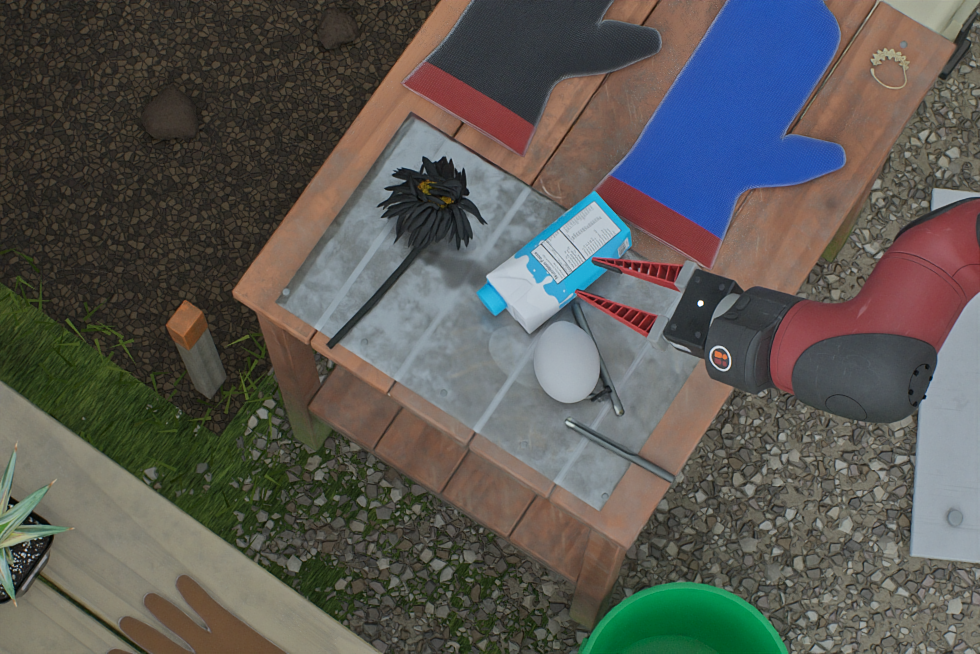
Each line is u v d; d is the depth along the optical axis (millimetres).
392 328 2423
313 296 2431
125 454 3064
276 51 3202
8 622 2568
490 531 3042
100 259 3128
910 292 2113
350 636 2566
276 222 3142
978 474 3048
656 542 3040
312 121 3178
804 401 2145
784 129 2469
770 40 2490
